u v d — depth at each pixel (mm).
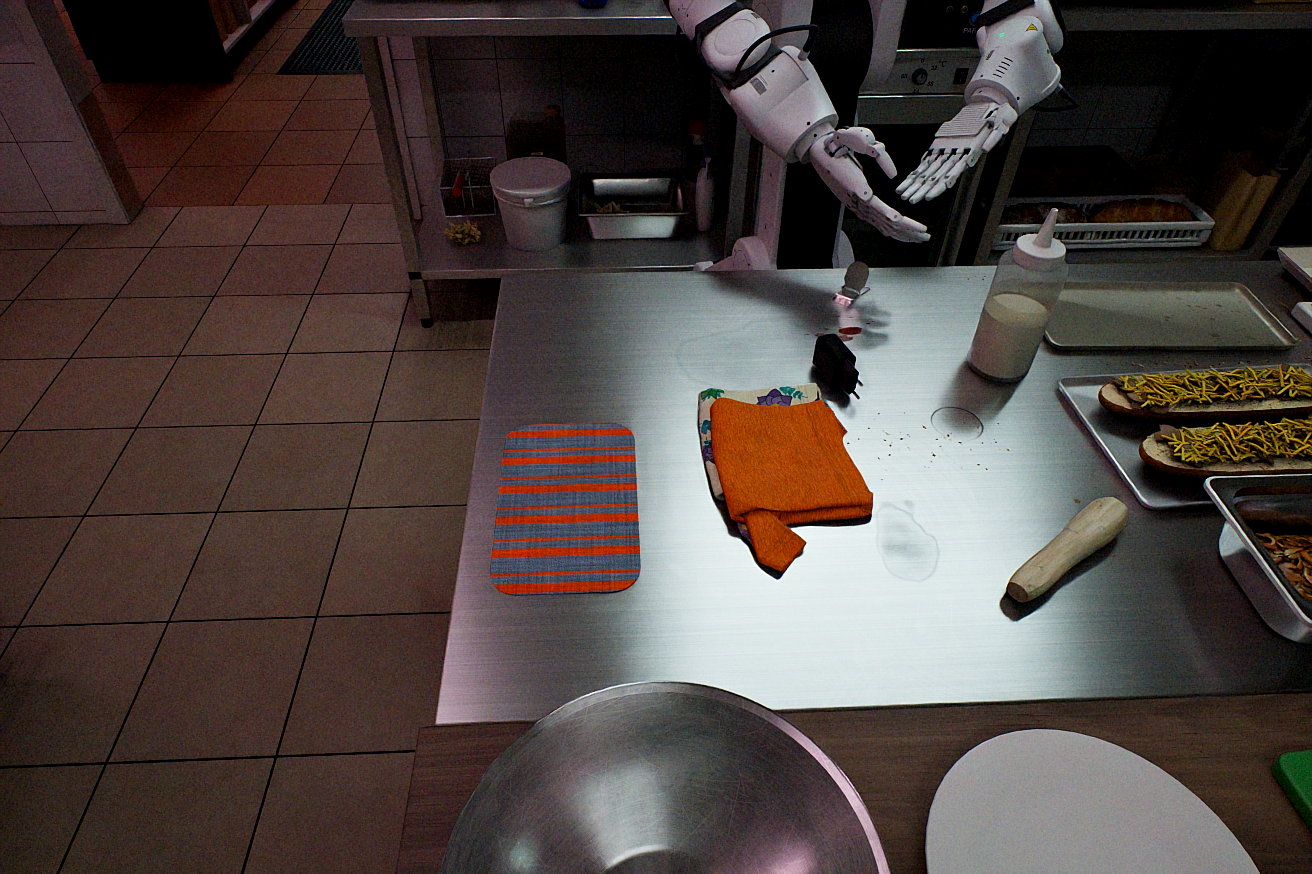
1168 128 2816
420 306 2462
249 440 2158
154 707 1612
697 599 739
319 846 1427
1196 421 911
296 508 1987
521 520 803
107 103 3739
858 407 929
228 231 2927
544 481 840
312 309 2586
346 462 2101
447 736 602
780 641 708
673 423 907
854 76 1316
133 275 2718
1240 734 607
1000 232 2429
